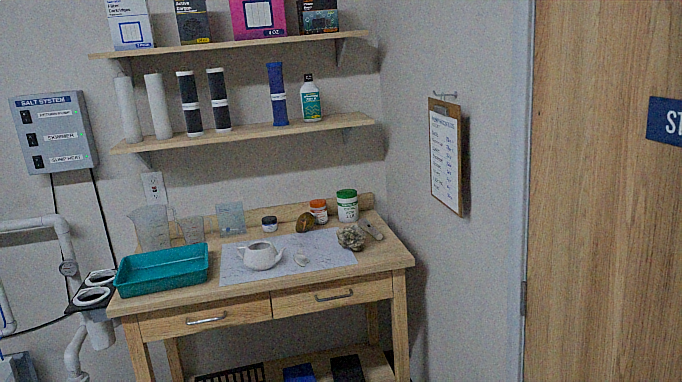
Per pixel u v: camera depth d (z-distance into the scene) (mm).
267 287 1693
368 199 2287
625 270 839
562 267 1018
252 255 1750
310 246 1951
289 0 2000
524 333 1214
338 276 1736
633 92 768
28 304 2130
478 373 1527
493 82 1188
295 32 2039
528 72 1031
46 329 2176
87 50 1904
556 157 986
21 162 1967
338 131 2192
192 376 2343
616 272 862
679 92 687
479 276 1421
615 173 831
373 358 2359
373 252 1852
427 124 1664
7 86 1883
